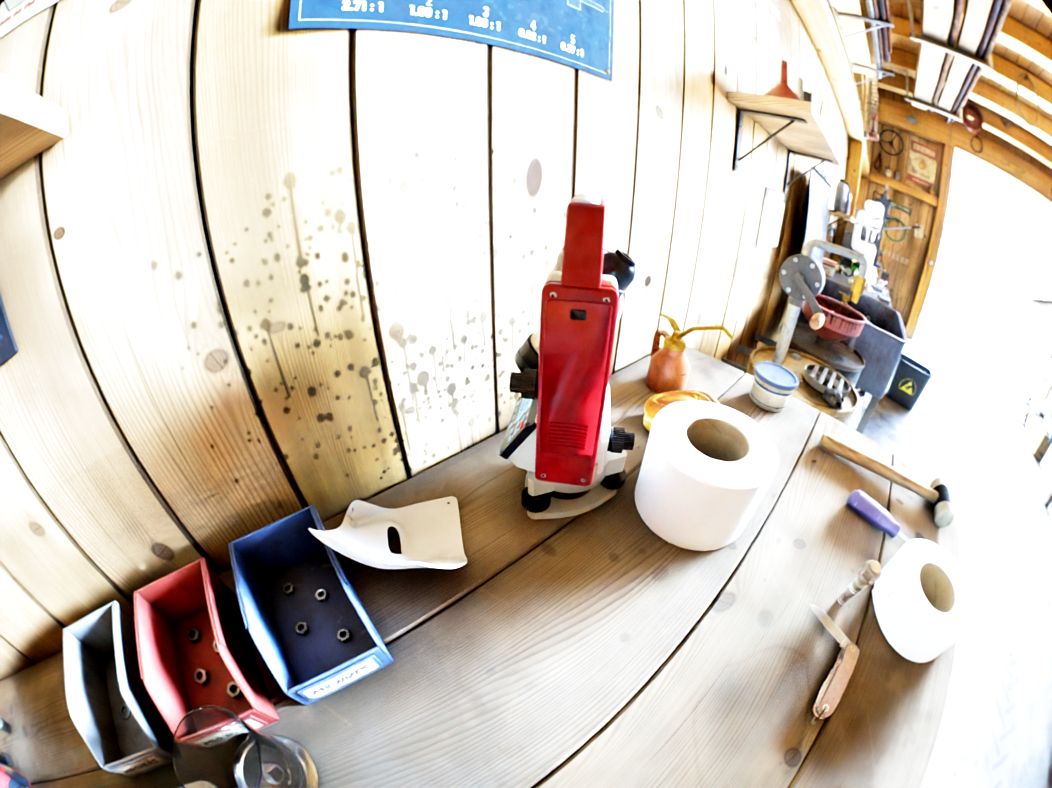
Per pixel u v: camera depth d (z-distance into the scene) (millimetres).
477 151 346
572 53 335
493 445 545
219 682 230
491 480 489
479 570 380
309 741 212
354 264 326
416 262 369
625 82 409
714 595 344
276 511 377
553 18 291
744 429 404
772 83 684
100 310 171
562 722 250
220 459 307
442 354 446
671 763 209
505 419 580
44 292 120
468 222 385
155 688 163
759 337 1389
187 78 134
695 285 816
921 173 2591
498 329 489
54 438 160
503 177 383
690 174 611
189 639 250
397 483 490
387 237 334
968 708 407
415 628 322
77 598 192
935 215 2661
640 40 380
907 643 219
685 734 229
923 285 3223
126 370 207
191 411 268
